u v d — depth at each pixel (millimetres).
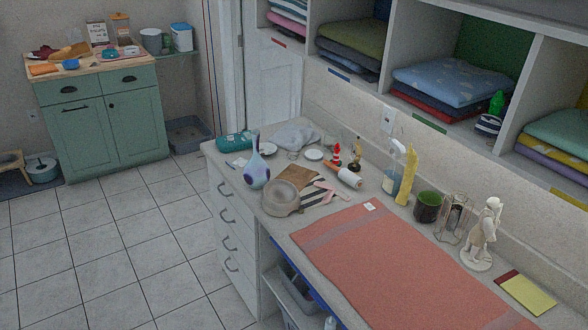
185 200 2965
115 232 2666
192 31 3360
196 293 2284
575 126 910
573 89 979
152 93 2983
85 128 2849
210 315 2168
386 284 1242
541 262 1229
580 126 913
